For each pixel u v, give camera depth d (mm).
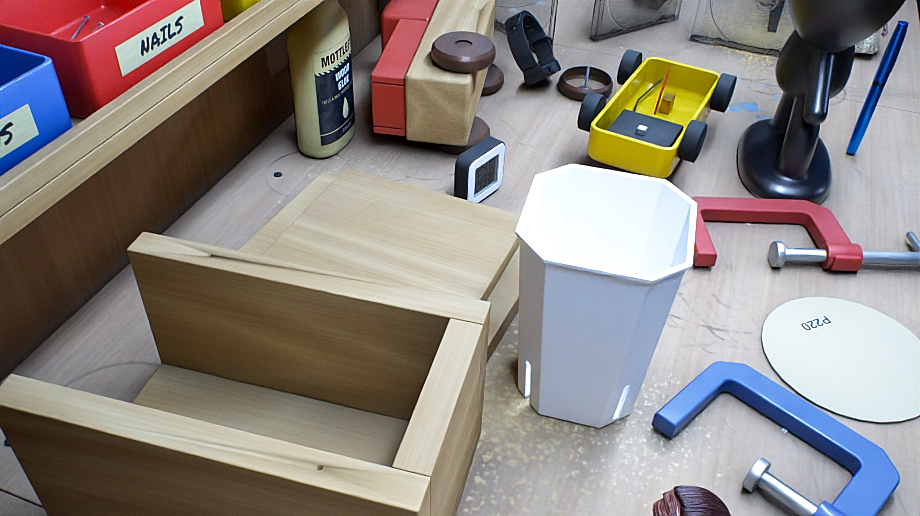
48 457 409
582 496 496
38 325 581
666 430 524
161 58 439
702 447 527
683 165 784
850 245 660
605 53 968
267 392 527
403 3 858
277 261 475
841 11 634
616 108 774
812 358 588
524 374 537
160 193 674
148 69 431
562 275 450
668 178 766
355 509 362
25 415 388
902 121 862
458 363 417
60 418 383
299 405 520
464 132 754
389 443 499
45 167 366
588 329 473
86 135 385
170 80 432
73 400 391
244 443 375
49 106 372
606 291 449
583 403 521
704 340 602
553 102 872
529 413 544
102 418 384
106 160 402
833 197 750
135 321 600
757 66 952
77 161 384
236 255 478
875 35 960
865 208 738
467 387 425
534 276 466
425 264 607
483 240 631
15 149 361
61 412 386
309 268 471
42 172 365
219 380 534
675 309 627
